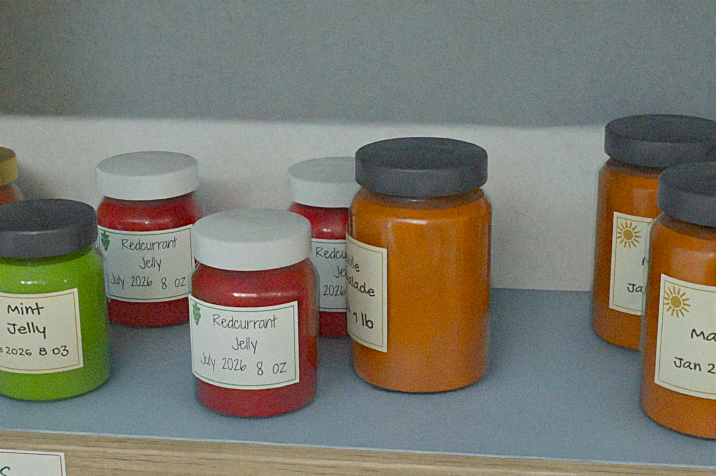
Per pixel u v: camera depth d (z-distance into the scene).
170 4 0.772
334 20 0.762
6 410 0.639
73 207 0.656
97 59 0.788
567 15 0.744
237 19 0.769
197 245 0.616
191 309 0.624
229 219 0.635
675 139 0.667
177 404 0.644
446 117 0.770
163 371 0.681
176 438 0.610
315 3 0.761
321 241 0.700
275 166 0.793
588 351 0.701
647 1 0.736
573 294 0.781
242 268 0.605
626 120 0.707
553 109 0.761
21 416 0.633
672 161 0.665
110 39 0.783
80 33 0.784
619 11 0.739
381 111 0.774
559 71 0.754
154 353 0.703
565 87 0.756
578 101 0.757
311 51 0.769
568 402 0.642
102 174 0.719
